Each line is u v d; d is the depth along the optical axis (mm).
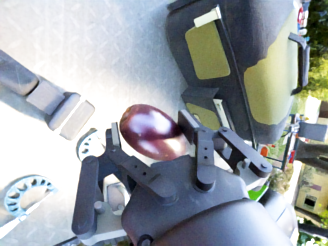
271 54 322
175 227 65
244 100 424
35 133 298
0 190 275
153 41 440
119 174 133
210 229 59
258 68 338
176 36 416
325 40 3195
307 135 1564
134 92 433
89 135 364
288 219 1119
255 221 62
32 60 274
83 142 358
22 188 296
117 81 396
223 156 152
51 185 324
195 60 420
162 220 86
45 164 319
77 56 324
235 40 323
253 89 383
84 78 343
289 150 2988
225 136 144
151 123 155
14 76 215
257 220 63
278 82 369
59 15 287
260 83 361
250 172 120
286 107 450
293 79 459
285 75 387
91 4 319
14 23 249
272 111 410
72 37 310
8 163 276
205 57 392
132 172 106
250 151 128
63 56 307
